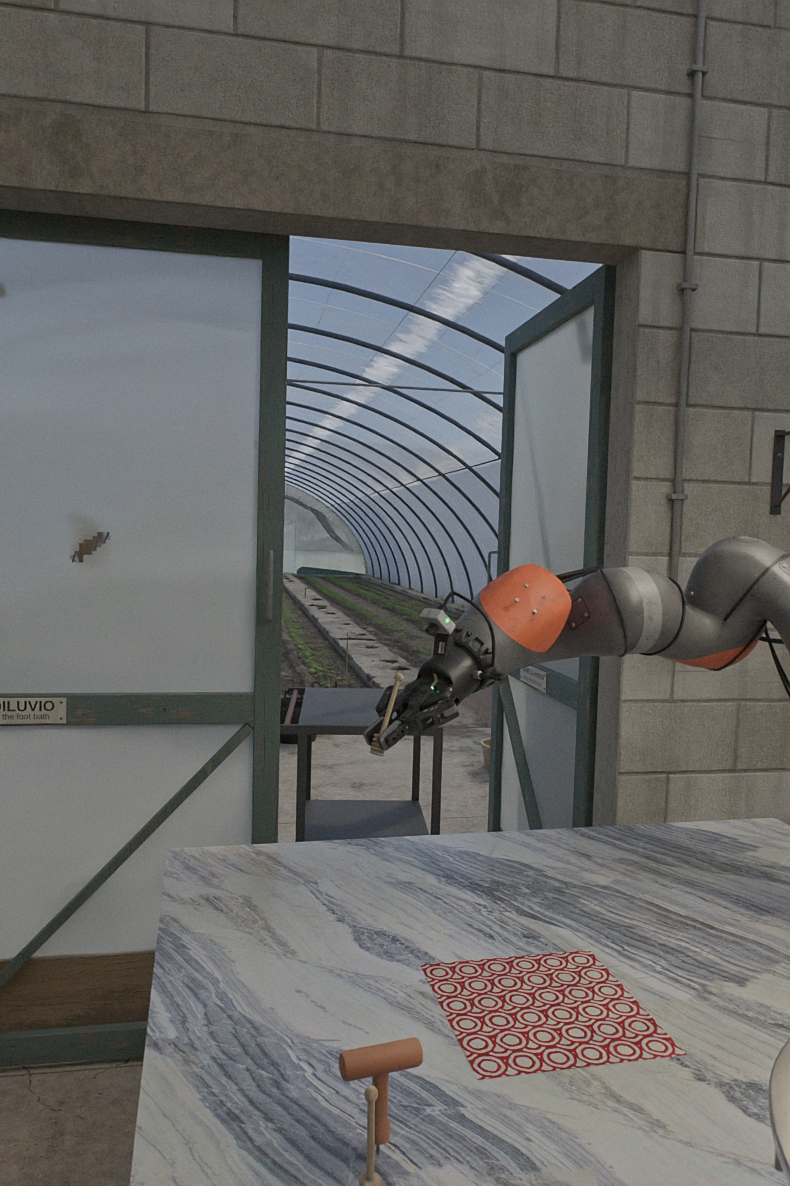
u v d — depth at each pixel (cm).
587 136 217.9
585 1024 105.2
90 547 220.2
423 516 1808.5
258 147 203.1
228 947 122.4
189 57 199.3
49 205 204.3
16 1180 186.0
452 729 639.1
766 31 224.8
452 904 138.9
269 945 123.4
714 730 235.5
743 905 141.7
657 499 227.9
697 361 227.3
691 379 227.3
